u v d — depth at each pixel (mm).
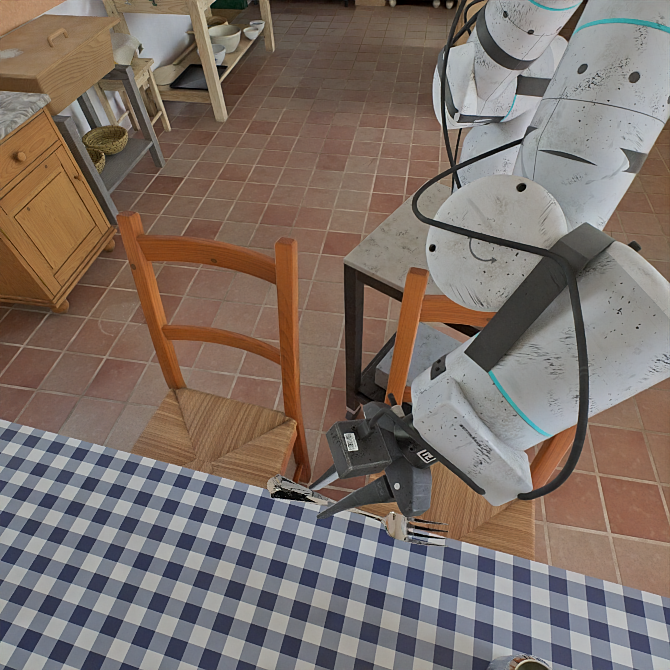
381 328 1915
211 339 1086
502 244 297
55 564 654
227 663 575
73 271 1994
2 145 1583
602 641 581
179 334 1086
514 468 307
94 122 2611
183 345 1879
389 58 3825
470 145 804
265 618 605
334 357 1822
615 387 282
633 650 575
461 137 2940
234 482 725
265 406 1683
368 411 426
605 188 372
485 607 607
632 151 355
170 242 920
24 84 1869
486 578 629
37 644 593
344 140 2951
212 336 1074
